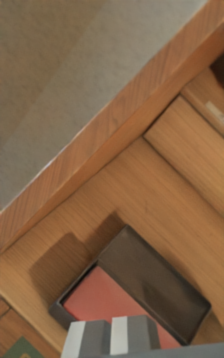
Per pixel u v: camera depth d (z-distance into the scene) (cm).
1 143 114.3
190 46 53.0
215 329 64.8
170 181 74.4
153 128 74.4
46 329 53.8
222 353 8.3
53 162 53.2
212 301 66.9
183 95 71.2
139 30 94.4
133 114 53.2
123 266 62.3
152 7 92.1
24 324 52.9
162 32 93.1
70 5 97.4
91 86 101.8
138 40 95.2
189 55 53.0
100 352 12.5
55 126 107.9
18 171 115.3
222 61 79.0
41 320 54.0
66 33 99.7
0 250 53.4
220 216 75.9
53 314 54.4
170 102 73.1
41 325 53.8
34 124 109.5
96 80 100.9
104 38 97.3
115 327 14.1
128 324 14.2
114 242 63.4
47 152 110.8
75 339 13.6
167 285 64.1
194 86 72.0
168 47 53.0
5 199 119.4
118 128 53.2
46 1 98.8
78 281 57.9
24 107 108.9
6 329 51.7
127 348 12.5
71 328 14.5
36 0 99.4
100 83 100.9
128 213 67.4
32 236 58.6
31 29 102.0
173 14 91.3
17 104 109.2
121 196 68.3
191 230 71.5
